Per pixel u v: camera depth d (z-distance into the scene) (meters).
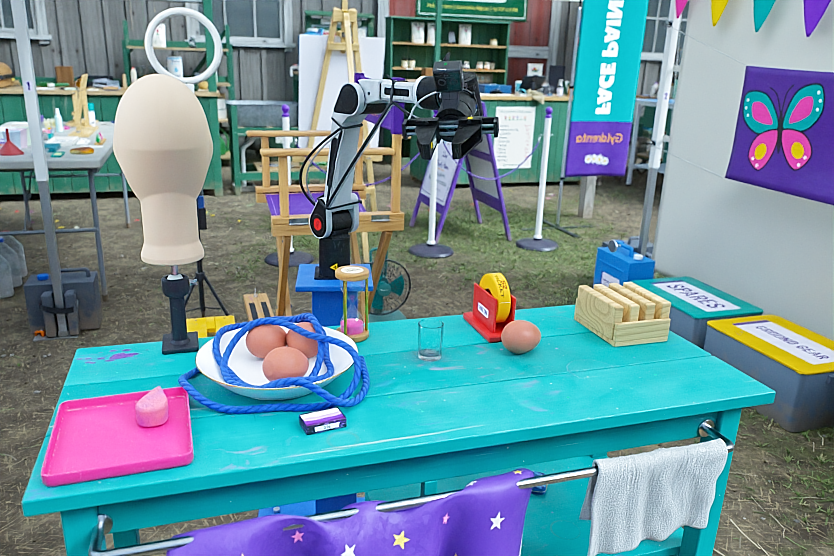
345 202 1.463
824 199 2.660
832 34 2.678
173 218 1.079
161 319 3.264
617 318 1.231
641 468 0.999
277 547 0.863
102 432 0.908
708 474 1.047
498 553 0.953
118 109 1.023
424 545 0.900
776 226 2.997
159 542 0.811
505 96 6.640
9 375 2.663
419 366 1.138
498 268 4.231
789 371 2.400
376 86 1.275
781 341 2.602
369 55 4.484
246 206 5.709
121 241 4.565
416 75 8.310
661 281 3.281
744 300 3.203
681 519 1.064
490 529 0.936
